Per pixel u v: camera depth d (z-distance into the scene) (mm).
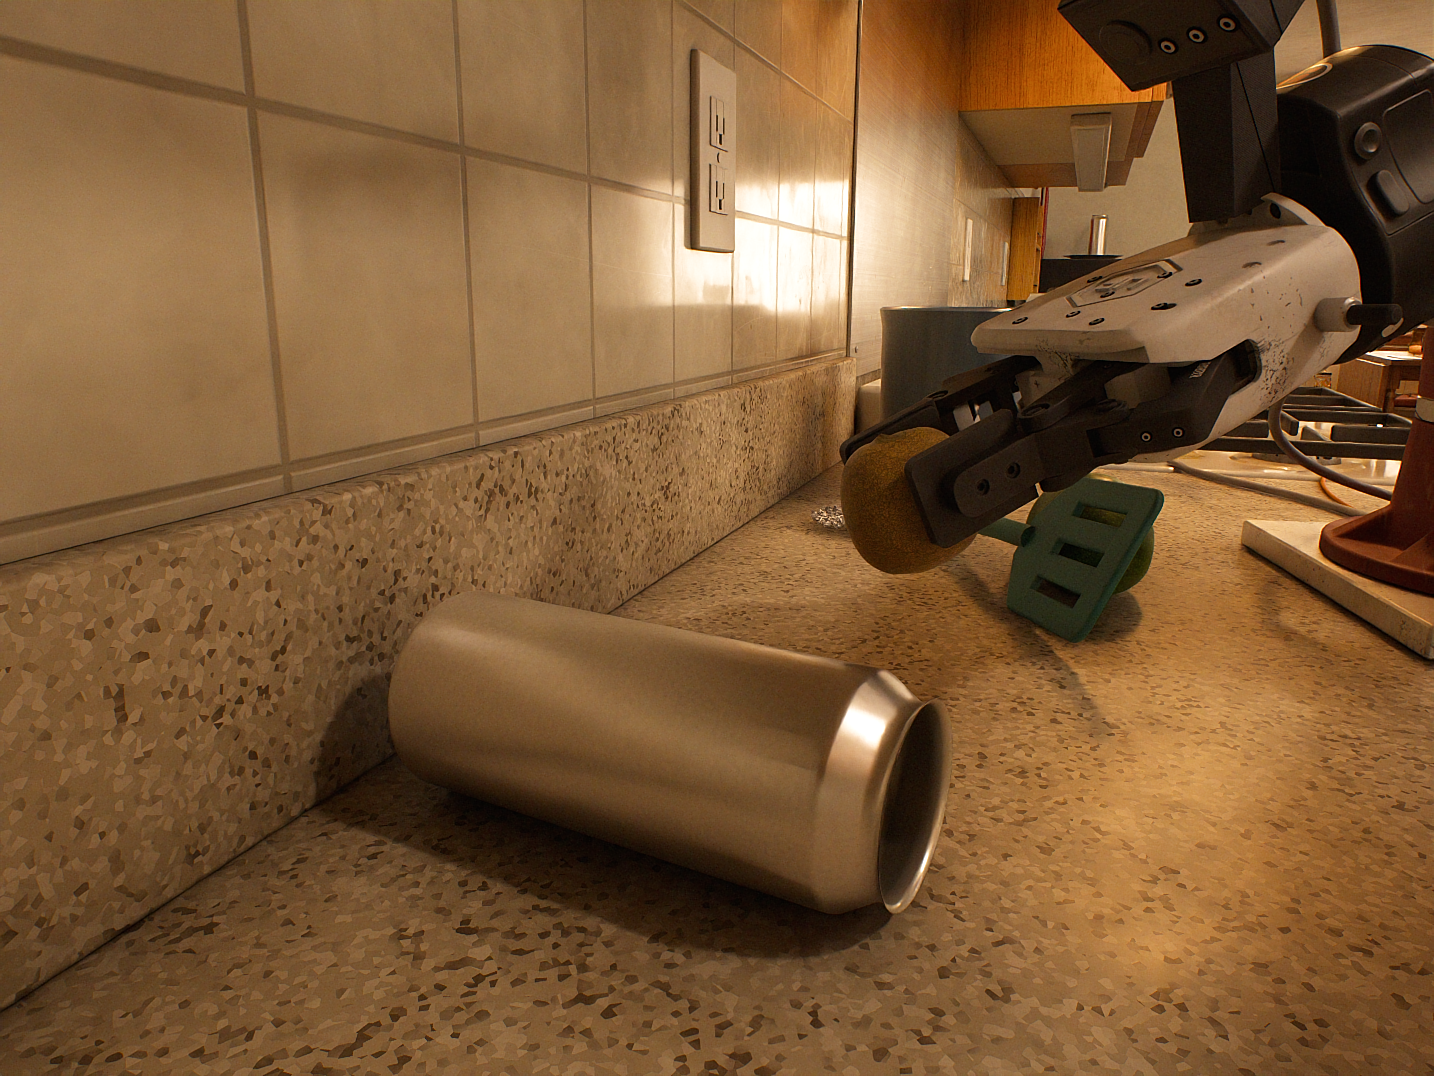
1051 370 365
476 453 405
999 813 328
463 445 411
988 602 553
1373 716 406
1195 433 300
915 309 846
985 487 323
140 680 260
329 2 320
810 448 892
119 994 241
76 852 247
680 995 242
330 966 251
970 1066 220
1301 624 520
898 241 1252
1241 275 324
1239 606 549
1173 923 271
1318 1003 240
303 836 311
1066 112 1664
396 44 351
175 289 275
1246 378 333
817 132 873
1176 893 285
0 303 231
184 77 272
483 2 397
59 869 243
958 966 253
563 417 489
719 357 689
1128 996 243
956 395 378
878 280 1156
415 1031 229
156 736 266
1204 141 361
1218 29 327
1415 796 341
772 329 799
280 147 306
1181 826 321
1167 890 286
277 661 306
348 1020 233
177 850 276
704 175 620
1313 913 276
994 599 559
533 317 454
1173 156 3775
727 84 643
